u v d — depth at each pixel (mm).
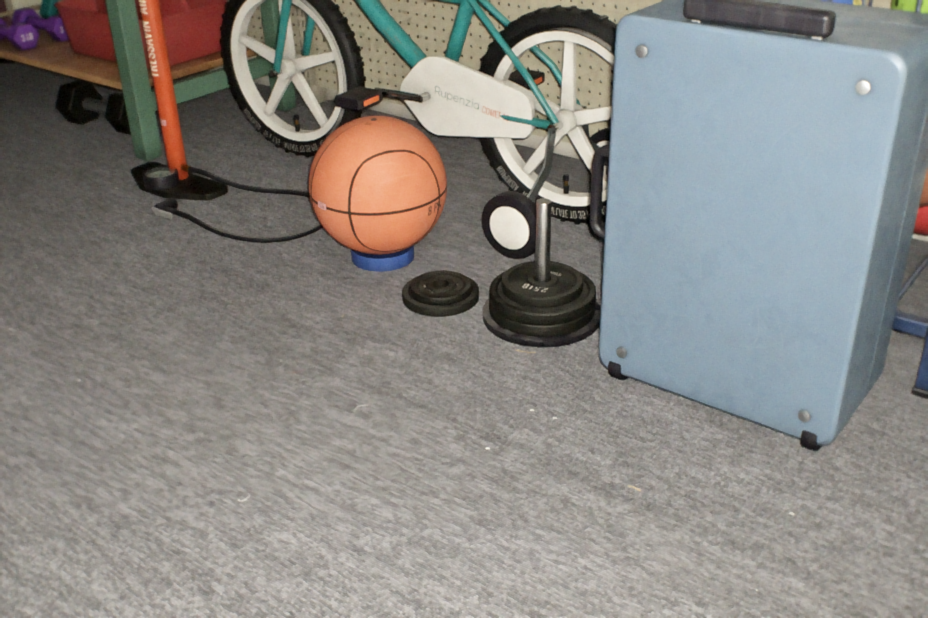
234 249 1830
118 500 1220
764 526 1157
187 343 1541
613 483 1229
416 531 1161
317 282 1710
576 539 1144
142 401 1406
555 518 1176
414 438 1318
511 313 1514
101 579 1104
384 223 1630
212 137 2365
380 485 1235
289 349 1520
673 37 1152
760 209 1172
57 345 1544
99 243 1864
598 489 1220
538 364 1469
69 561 1129
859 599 1056
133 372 1472
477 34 2171
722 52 1123
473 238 1850
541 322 1502
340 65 2056
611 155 1268
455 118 1902
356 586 1087
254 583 1094
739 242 1206
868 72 1035
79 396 1420
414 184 1625
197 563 1122
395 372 1458
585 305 1518
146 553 1138
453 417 1357
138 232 1903
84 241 1873
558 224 1897
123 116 2354
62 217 1972
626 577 1090
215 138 2358
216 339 1550
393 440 1315
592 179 1342
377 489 1228
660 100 1194
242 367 1478
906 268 1711
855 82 1047
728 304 1251
